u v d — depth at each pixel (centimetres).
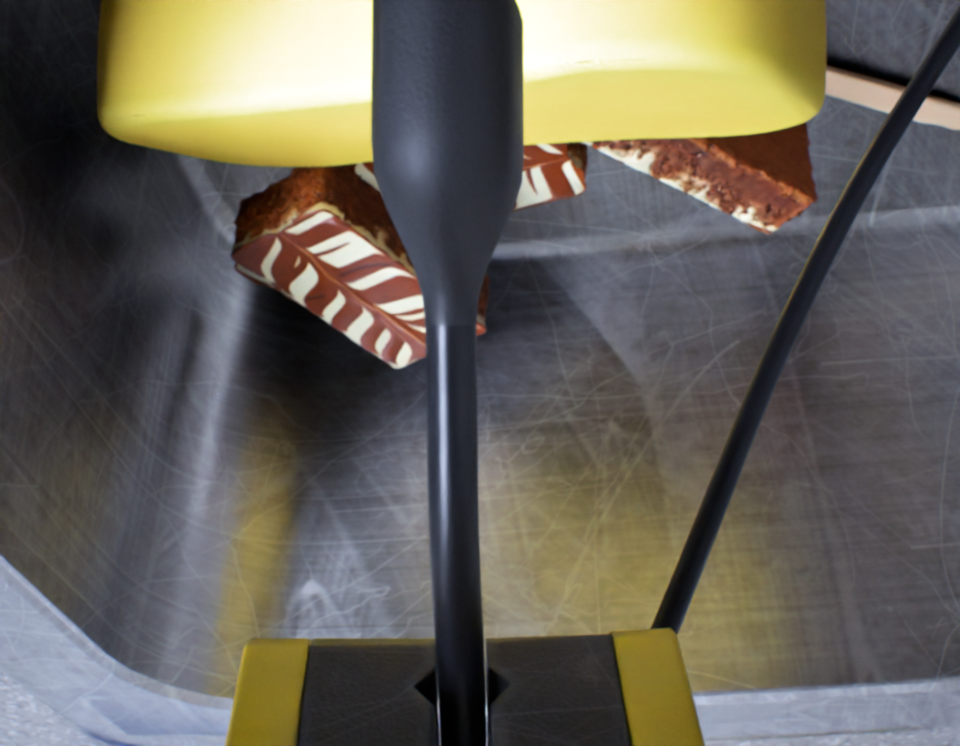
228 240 49.5
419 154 8.5
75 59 39.0
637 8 25.6
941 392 44.0
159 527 43.9
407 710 9.3
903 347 45.1
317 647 10.0
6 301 35.3
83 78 39.5
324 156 37.4
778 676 40.6
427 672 9.7
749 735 42.8
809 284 18.5
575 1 26.0
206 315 47.9
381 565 45.1
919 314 45.6
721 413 45.3
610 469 45.2
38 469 36.8
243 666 9.8
